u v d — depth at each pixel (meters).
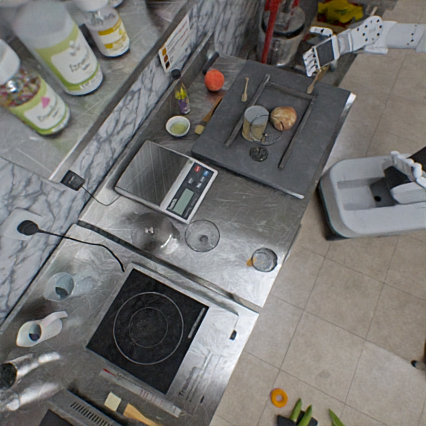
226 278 0.793
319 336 1.526
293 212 0.849
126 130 0.840
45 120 0.356
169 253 0.807
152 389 0.635
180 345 0.661
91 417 0.650
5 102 0.322
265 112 0.810
